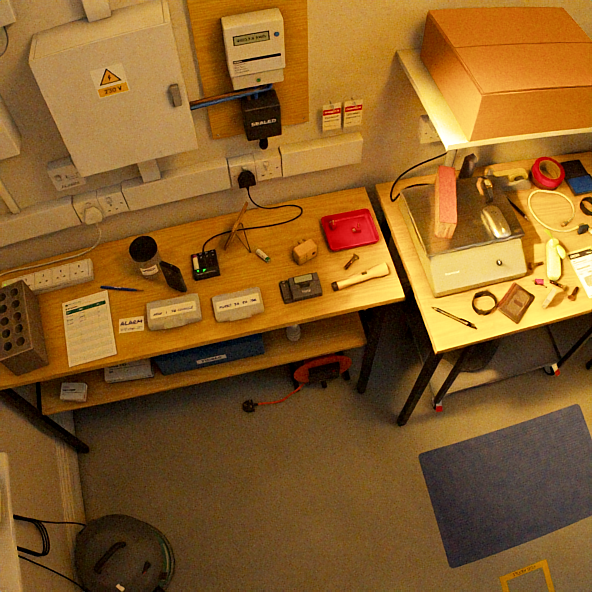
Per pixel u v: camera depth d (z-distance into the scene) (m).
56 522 1.796
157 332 1.586
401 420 2.272
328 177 1.745
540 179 1.744
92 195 1.527
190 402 2.432
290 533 2.176
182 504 2.237
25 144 1.314
